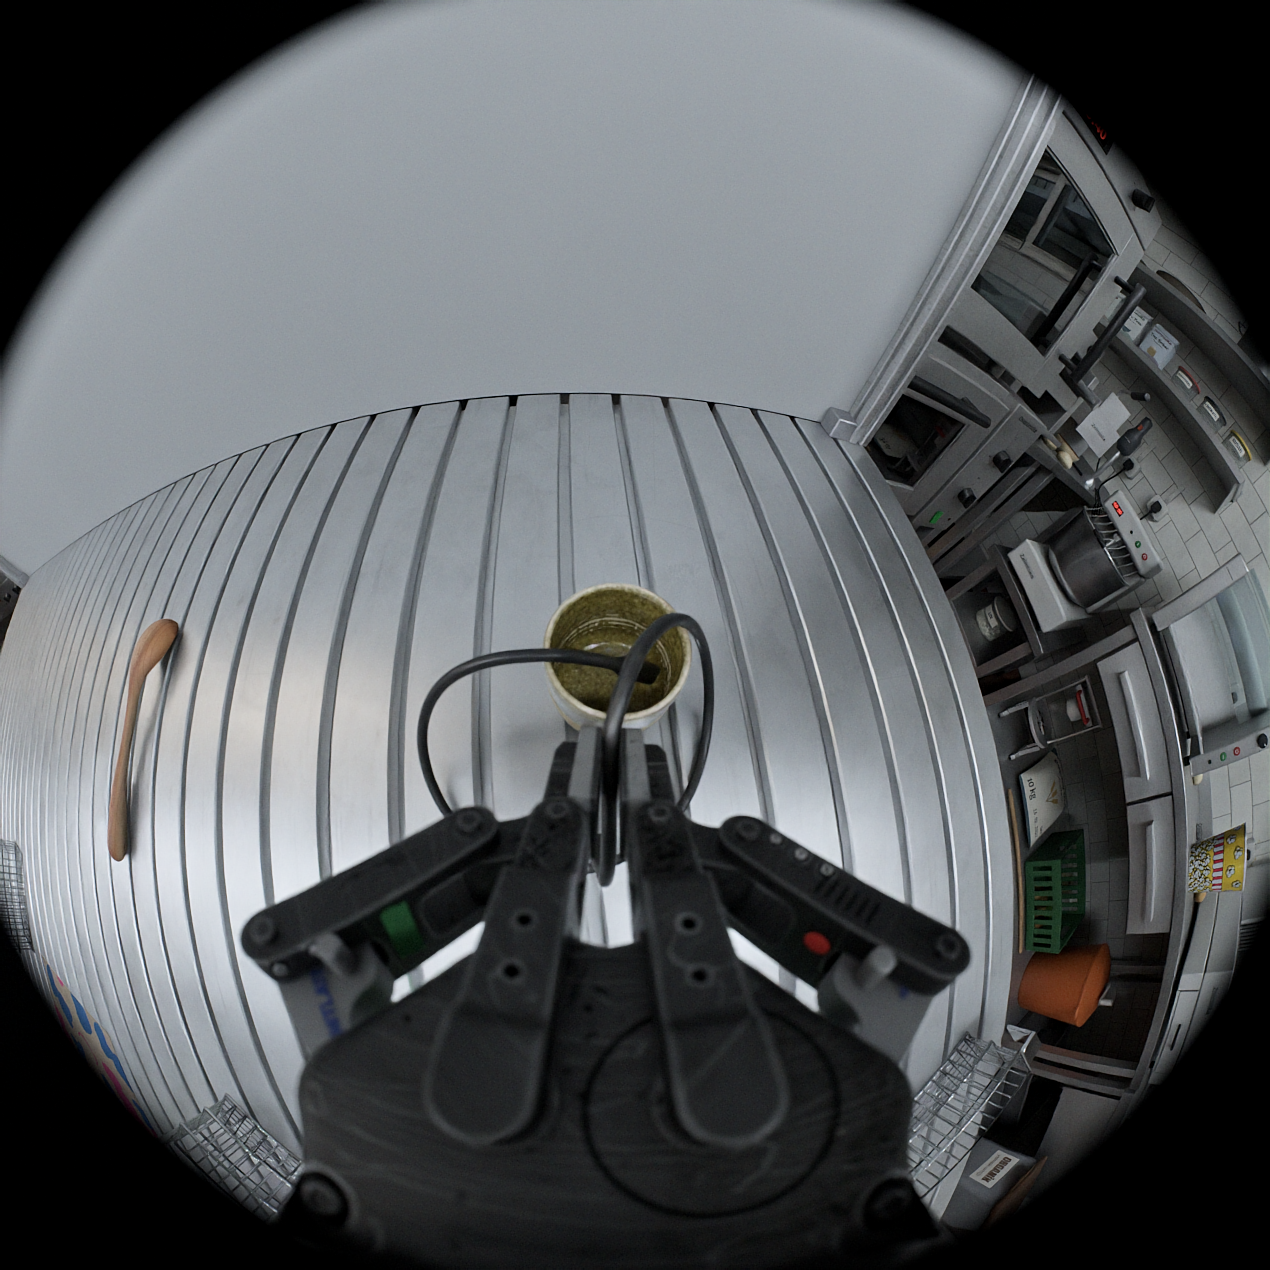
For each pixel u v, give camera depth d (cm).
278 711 16.4
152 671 14.4
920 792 19.8
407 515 23.3
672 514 26.1
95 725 10.1
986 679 126.6
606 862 11.1
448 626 20.4
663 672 19.5
